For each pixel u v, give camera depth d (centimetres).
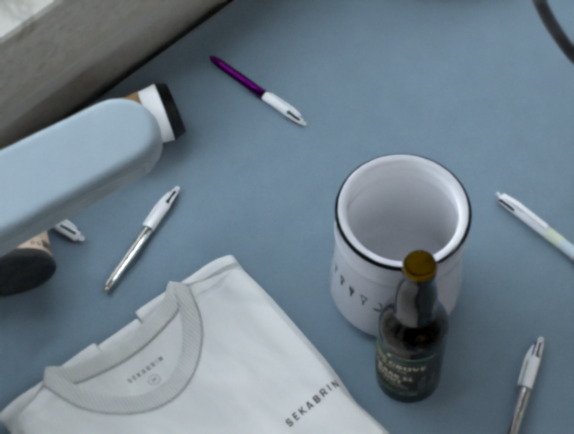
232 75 157.6
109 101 131.4
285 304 144.5
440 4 163.3
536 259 146.8
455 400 139.2
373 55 159.8
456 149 153.6
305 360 137.6
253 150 153.7
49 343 142.6
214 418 136.2
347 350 141.9
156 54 166.6
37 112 157.0
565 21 162.0
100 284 145.8
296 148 153.8
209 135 154.7
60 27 149.1
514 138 154.2
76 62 153.3
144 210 150.1
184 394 137.7
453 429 137.7
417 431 137.6
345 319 143.6
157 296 145.1
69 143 128.9
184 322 141.9
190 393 137.7
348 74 158.6
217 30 161.7
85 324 143.6
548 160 152.8
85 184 127.0
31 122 157.5
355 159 153.0
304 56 159.8
